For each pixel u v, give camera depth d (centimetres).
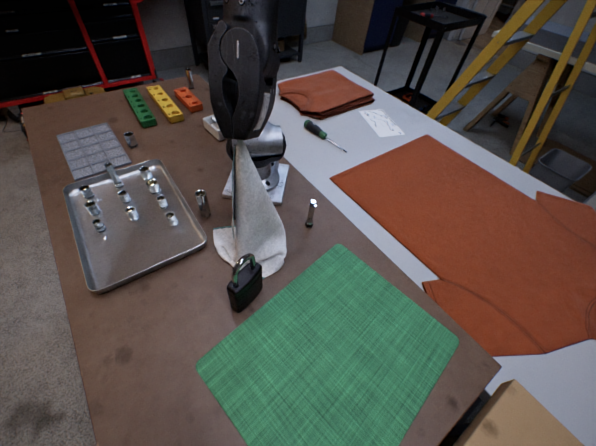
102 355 42.9
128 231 57.4
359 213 79.5
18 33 190.3
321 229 61.8
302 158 93.7
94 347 43.5
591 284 69.1
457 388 43.5
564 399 52.7
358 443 38.1
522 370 55.5
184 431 37.7
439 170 94.2
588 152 260.0
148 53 240.2
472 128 272.7
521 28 205.1
